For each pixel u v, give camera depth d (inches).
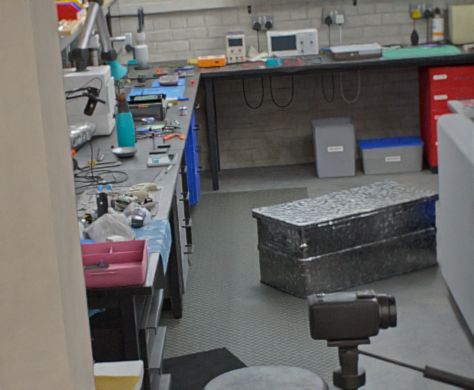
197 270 257.17
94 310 157.65
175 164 211.13
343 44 337.71
